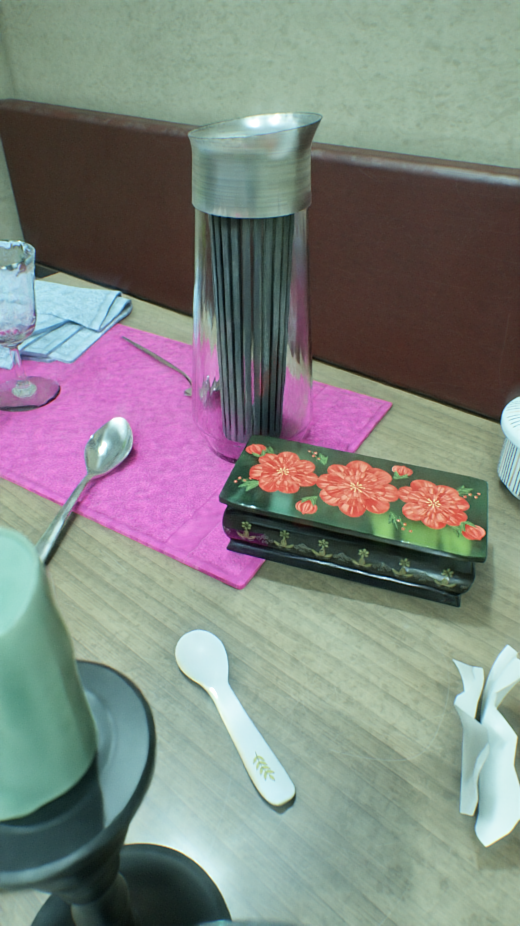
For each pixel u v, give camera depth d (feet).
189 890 0.935
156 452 1.852
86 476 1.703
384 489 1.434
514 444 1.562
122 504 1.662
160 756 1.125
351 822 1.036
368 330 3.777
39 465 1.802
